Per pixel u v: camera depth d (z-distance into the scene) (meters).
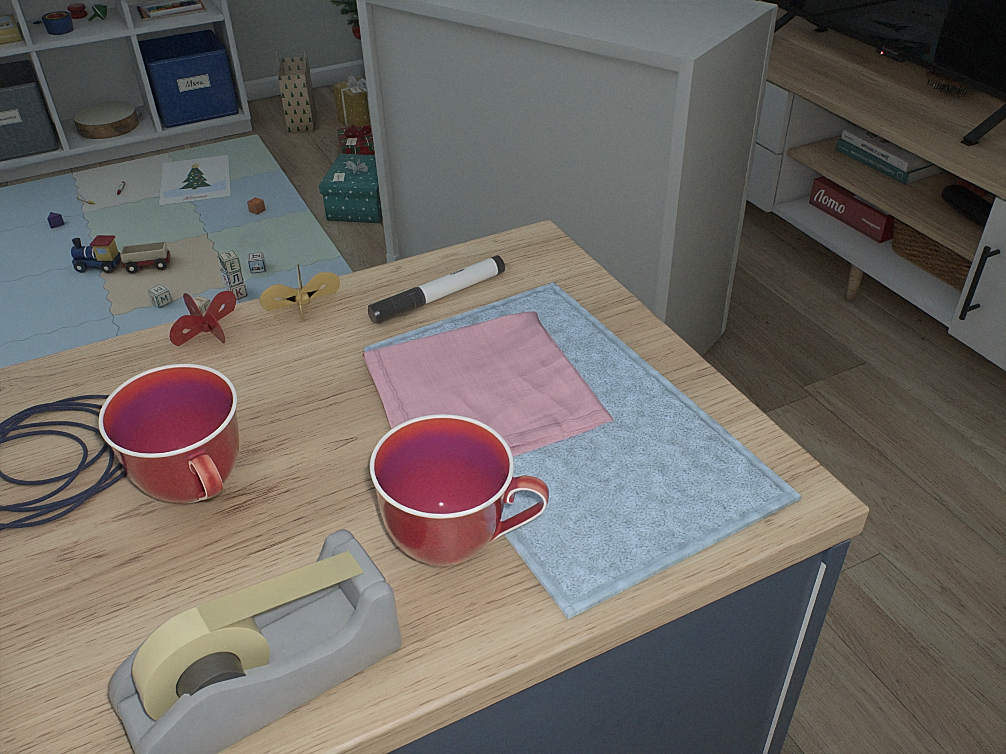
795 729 1.391
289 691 0.485
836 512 0.602
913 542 1.671
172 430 0.640
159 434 0.635
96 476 0.643
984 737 1.374
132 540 0.596
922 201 2.042
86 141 2.948
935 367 2.066
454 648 0.527
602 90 1.645
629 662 0.581
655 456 0.641
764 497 0.608
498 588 0.560
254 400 0.704
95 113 3.003
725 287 2.067
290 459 0.652
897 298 2.282
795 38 2.374
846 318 2.220
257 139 3.071
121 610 0.553
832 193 2.284
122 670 0.478
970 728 1.386
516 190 1.898
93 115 2.990
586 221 1.830
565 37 1.612
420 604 0.551
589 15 1.676
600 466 0.634
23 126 2.814
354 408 0.694
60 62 2.982
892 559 1.641
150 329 0.780
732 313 2.246
